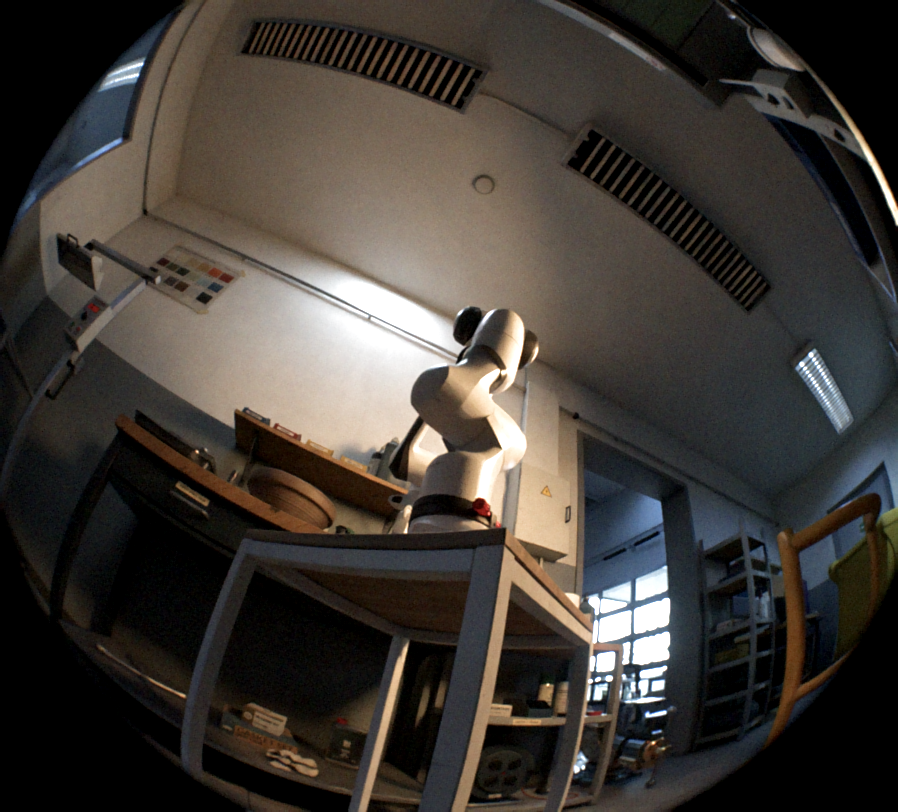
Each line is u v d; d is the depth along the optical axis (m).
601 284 2.197
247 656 0.907
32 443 0.760
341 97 1.619
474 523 0.499
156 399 1.294
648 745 0.854
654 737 0.899
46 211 0.756
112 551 0.839
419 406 0.646
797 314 1.915
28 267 0.790
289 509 0.922
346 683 1.005
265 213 2.194
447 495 0.537
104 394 1.145
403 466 0.976
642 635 4.111
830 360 2.035
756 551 2.594
